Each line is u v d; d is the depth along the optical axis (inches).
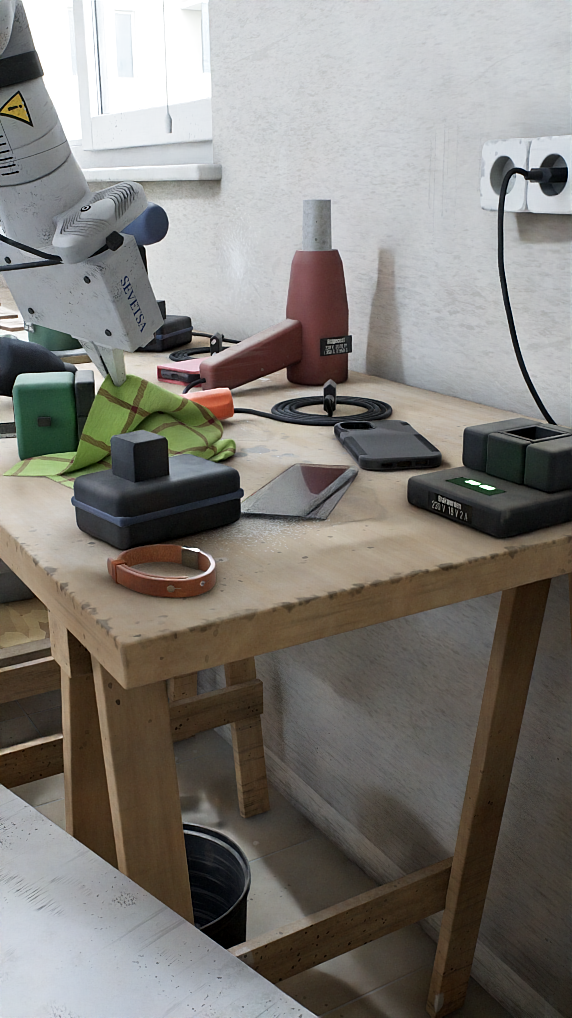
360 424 41.94
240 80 61.62
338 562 27.93
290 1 55.69
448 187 47.18
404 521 31.17
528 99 42.08
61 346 59.49
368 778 62.29
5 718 84.08
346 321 51.49
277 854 66.66
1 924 23.97
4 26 26.87
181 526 29.59
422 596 27.41
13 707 85.82
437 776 55.88
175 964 22.67
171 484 29.19
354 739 62.96
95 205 30.86
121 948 23.16
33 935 23.60
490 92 43.87
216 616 24.60
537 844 49.51
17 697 71.65
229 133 63.83
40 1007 21.54
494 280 45.58
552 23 40.34
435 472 32.81
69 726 33.49
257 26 58.98
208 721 67.21
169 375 52.58
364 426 42.00
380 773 60.98
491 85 43.75
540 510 29.88
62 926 23.88
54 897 24.85
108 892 24.99
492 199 42.32
